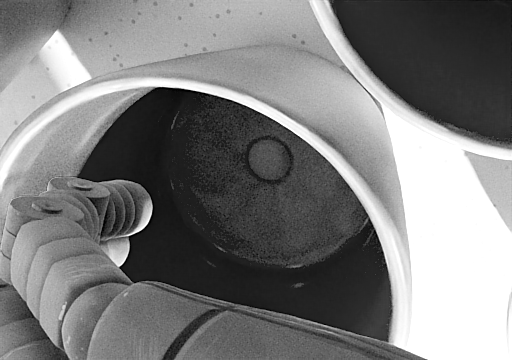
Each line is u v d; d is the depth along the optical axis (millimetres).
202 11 319
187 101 321
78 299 132
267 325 121
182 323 123
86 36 332
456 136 213
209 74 225
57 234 147
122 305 126
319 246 328
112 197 178
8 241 154
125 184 183
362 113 271
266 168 319
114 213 176
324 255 328
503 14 273
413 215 324
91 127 269
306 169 319
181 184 333
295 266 332
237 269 333
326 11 211
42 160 257
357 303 287
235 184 327
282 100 224
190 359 119
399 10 238
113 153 298
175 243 328
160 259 319
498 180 313
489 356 335
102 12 328
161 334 122
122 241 201
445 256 326
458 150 313
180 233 332
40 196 166
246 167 324
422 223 325
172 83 225
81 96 232
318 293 315
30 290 144
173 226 331
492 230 319
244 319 123
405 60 224
